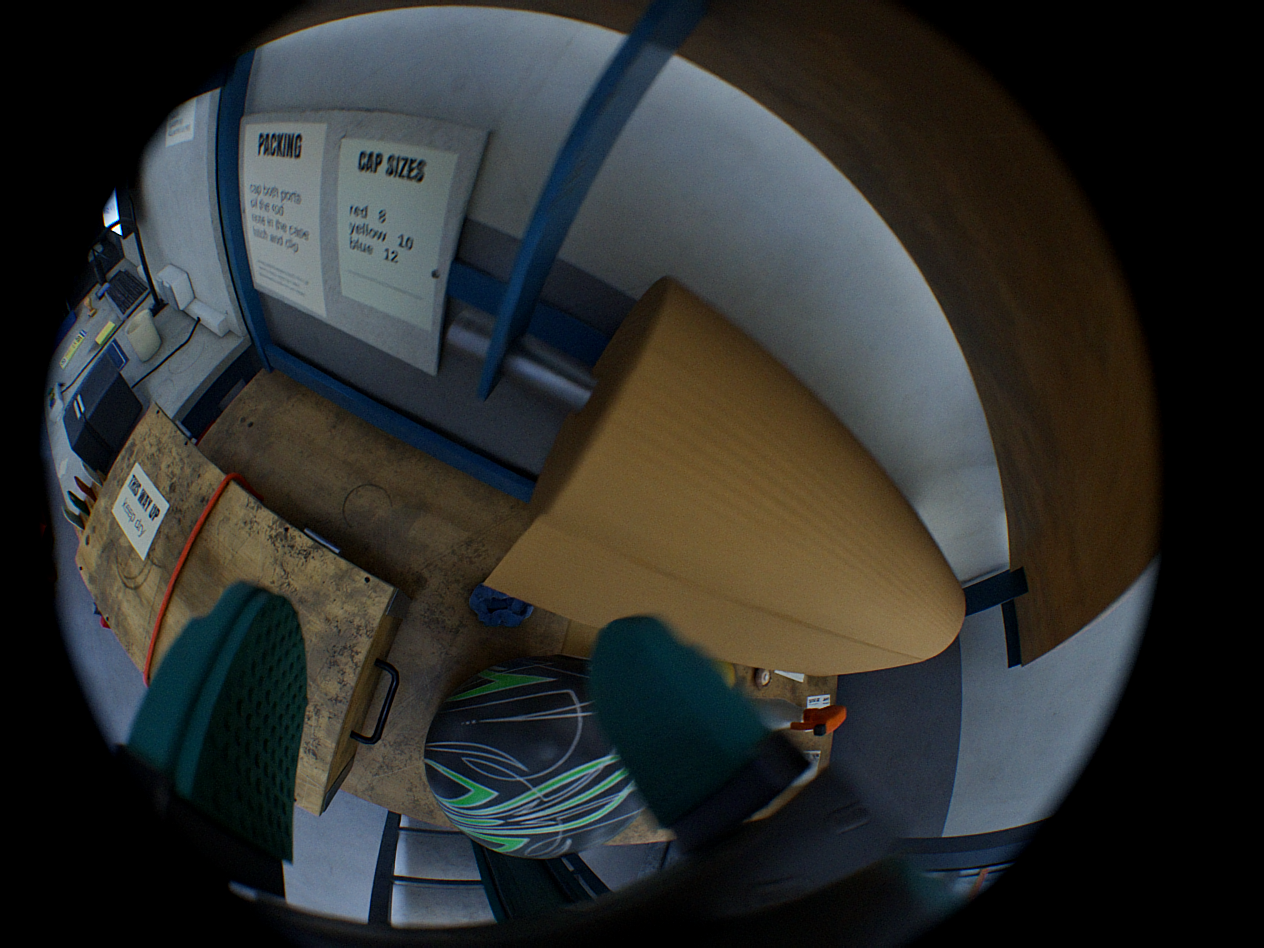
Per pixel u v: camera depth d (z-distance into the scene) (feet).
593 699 0.259
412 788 0.908
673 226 0.685
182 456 0.569
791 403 0.391
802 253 0.632
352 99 0.342
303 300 0.970
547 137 0.532
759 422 0.364
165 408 0.750
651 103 0.425
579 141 0.200
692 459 0.352
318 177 0.515
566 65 0.356
